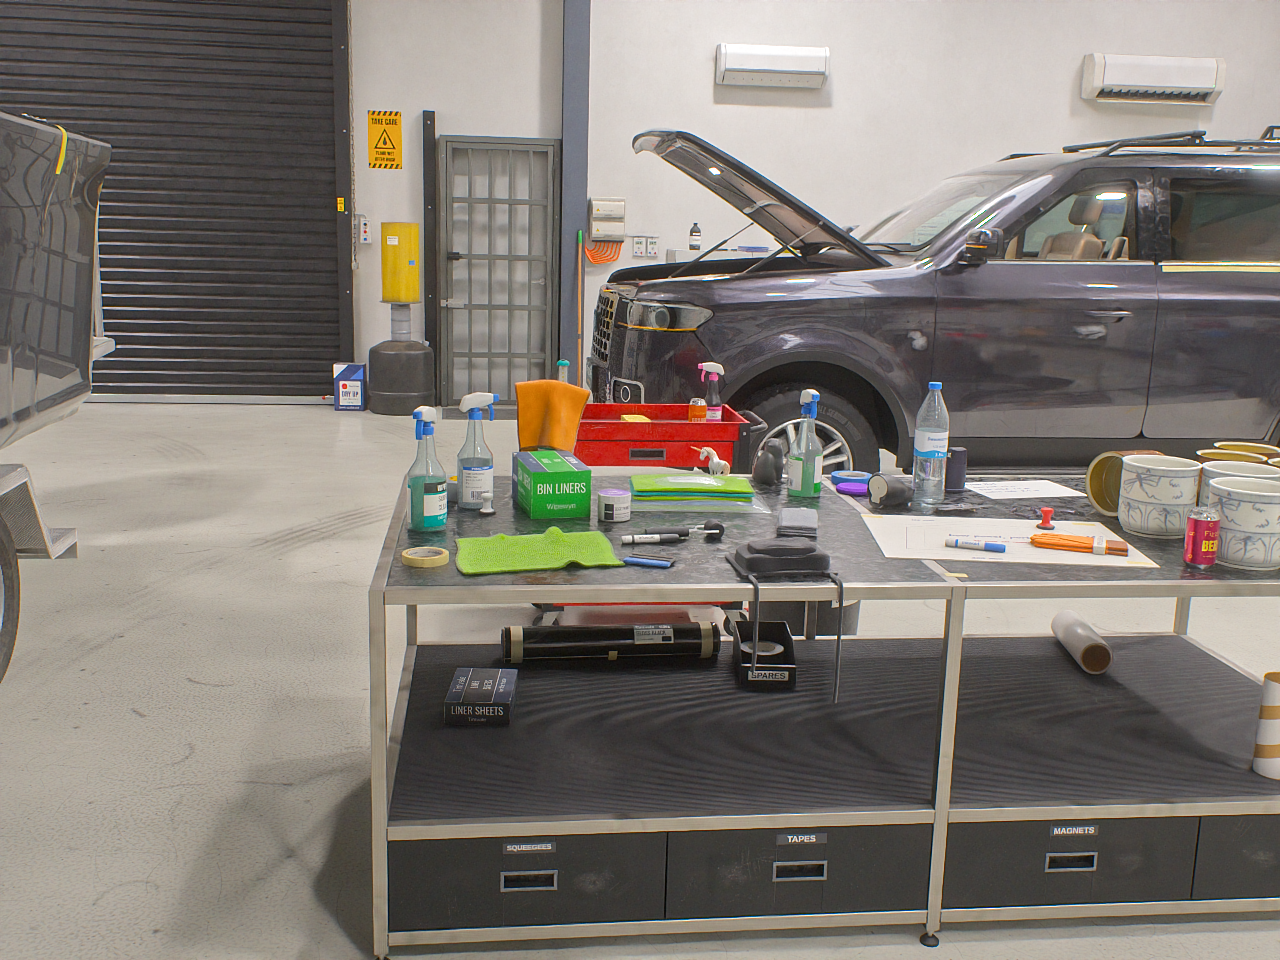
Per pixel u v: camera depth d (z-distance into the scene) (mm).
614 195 10252
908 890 2734
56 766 3533
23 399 4217
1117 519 3241
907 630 4916
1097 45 10474
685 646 3547
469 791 2726
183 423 9189
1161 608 5301
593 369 6554
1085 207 7244
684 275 7668
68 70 9523
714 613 5062
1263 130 10790
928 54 10324
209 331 10029
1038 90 10491
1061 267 5990
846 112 10339
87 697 4031
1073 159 6179
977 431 6073
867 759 2945
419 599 2470
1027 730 3144
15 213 3963
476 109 9990
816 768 2891
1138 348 6058
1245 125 10762
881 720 3180
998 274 5949
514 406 10459
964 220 6045
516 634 3482
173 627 4721
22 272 4080
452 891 2608
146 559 5621
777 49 9980
